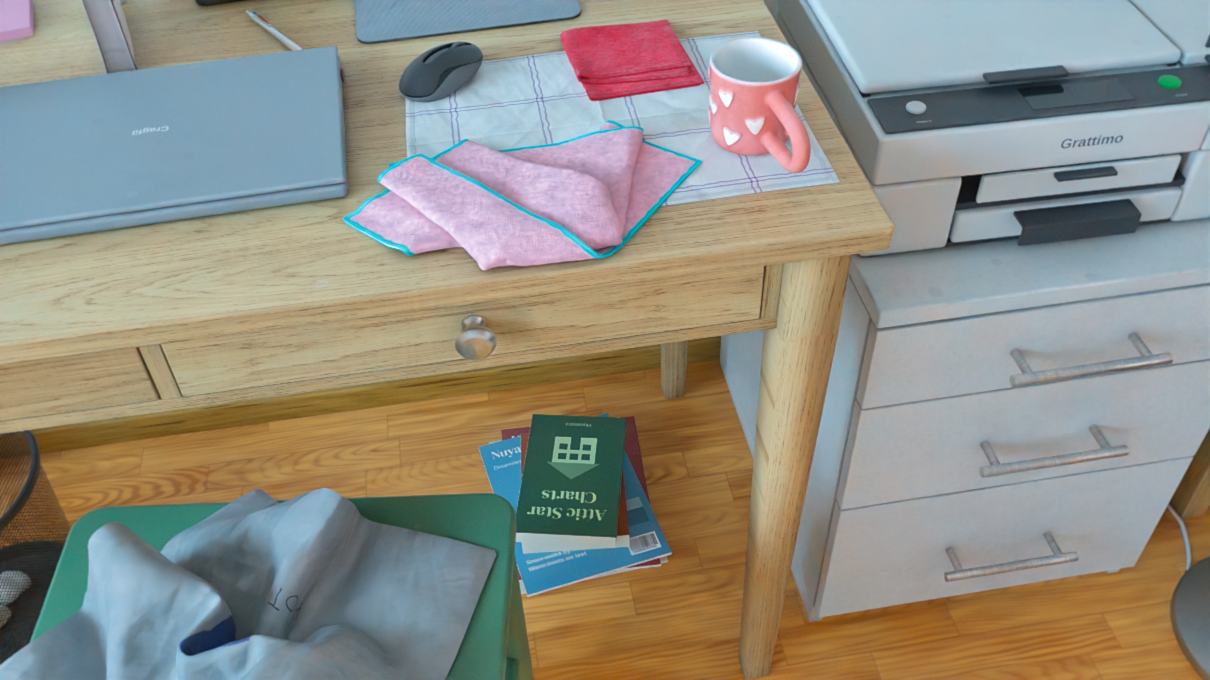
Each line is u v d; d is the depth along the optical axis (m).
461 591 0.970
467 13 1.133
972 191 1.082
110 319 0.815
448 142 0.969
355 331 0.897
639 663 1.426
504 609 0.968
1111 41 1.073
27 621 1.369
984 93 1.038
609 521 1.511
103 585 0.898
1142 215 1.105
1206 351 1.167
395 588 0.966
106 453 1.712
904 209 1.059
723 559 1.538
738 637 1.449
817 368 1.001
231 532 0.986
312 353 0.906
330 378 0.931
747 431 1.678
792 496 1.137
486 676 0.920
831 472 1.270
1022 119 1.008
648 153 0.945
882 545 1.325
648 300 0.926
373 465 1.679
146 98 0.995
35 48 1.114
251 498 1.062
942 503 1.284
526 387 1.788
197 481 1.666
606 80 1.026
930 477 1.244
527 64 1.062
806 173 0.921
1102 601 1.472
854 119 1.062
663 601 1.492
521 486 1.559
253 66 1.030
